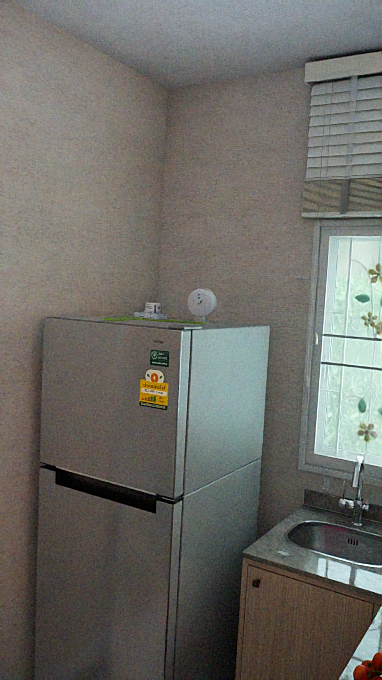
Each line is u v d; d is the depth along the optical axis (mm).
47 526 2175
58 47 2230
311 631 1931
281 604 1984
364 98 2307
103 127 2487
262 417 2409
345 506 2366
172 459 1866
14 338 2178
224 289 2736
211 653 2206
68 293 2399
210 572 2138
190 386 1902
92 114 2422
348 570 1949
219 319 2758
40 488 2185
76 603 2116
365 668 1347
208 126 2742
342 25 2081
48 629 2199
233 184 2688
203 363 1959
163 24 2152
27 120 2136
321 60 2404
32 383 2274
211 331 1985
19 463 2253
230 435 2176
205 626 2144
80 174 2395
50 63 2204
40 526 2195
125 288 2713
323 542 2363
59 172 2295
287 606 1972
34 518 2346
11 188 2103
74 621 2126
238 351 2170
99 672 2073
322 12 1994
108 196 2554
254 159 2627
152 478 1911
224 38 2245
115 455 1988
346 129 2353
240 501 2302
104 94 2473
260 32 2176
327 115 2399
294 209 2539
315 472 2528
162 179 2883
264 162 2602
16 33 2057
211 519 2108
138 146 2700
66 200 2341
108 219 2568
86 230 2456
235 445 2219
